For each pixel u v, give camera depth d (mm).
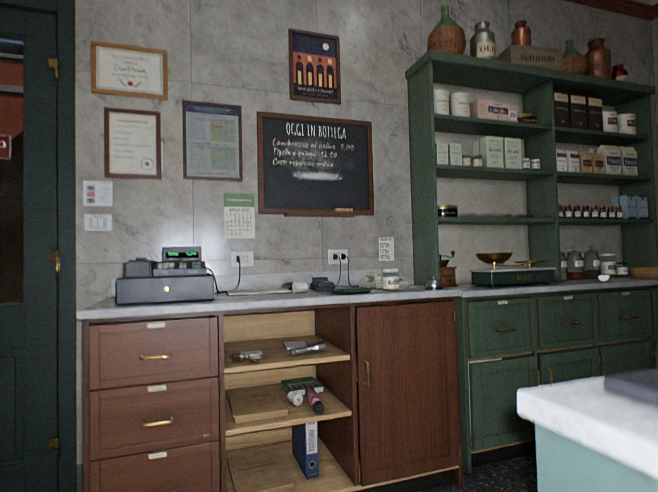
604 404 468
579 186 2963
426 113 2346
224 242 2154
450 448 1874
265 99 2257
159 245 2051
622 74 2911
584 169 2694
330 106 2379
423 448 1835
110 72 2002
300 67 2319
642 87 2830
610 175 2753
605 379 500
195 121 2122
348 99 2419
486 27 2546
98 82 1983
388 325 1805
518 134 2693
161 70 2079
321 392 2022
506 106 2506
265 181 2221
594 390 517
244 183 2201
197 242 2111
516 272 2257
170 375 1506
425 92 2353
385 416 1782
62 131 1920
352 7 2452
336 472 1856
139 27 2063
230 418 1716
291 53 2296
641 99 2930
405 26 2565
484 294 2067
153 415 1486
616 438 401
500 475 2001
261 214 2223
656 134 3273
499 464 2106
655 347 2471
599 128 2752
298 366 2239
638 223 2911
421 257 2416
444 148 2345
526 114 2559
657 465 366
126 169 2007
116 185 1999
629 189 3018
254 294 1908
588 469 445
